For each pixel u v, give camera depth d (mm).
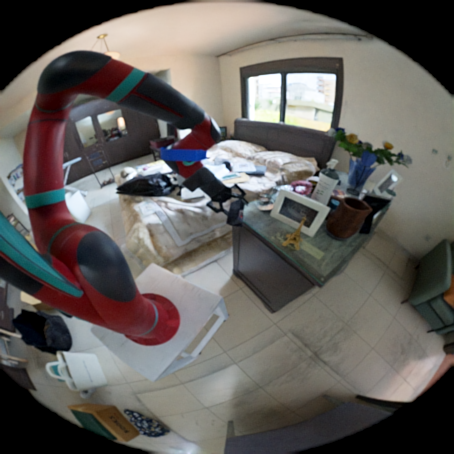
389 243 1372
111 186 2740
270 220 651
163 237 1142
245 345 839
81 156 3058
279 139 1869
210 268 1328
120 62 82
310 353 731
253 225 634
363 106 813
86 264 183
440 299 408
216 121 2661
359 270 1184
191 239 1325
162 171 1802
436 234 781
